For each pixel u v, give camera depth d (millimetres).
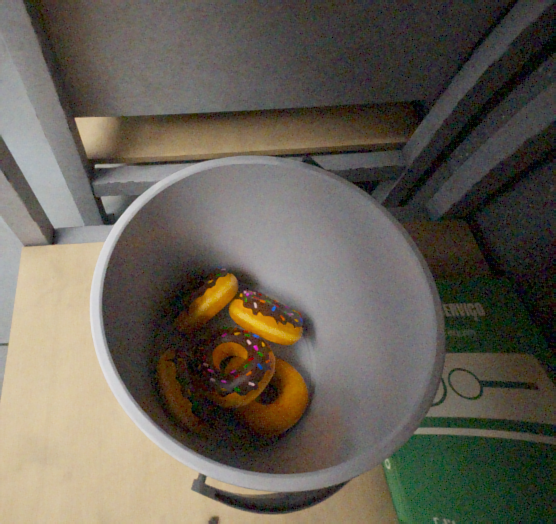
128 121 735
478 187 577
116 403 510
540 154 527
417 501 442
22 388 517
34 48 465
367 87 604
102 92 572
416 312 333
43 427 497
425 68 586
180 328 503
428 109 751
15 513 458
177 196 388
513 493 452
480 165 561
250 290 579
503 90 608
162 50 523
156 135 721
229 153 708
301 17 500
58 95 524
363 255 395
